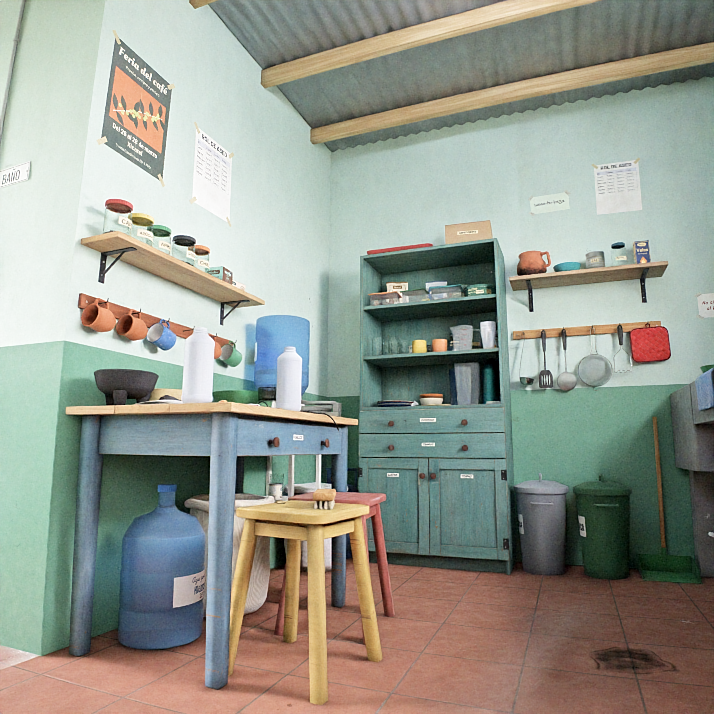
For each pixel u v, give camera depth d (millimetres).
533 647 1636
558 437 2933
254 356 2710
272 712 1224
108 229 1799
